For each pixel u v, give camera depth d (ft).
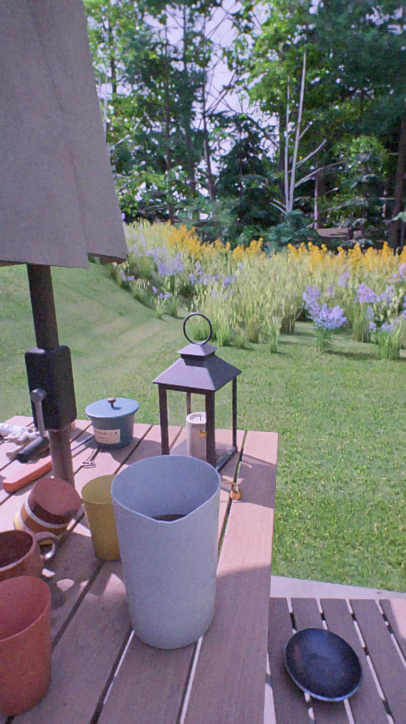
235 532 2.340
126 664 1.601
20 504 2.646
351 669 2.460
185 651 1.648
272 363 14.987
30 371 2.289
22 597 1.564
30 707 1.440
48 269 2.233
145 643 1.685
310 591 4.902
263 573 2.038
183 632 1.629
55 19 1.786
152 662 1.606
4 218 1.765
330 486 7.078
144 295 26.932
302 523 6.113
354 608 2.929
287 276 24.933
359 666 2.432
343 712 2.273
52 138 1.801
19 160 1.740
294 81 59.634
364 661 2.551
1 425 3.613
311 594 4.859
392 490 6.931
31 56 1.718
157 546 1.459
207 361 2.892
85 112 1.947
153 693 1.493
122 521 1.537
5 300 17.528
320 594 4.856
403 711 2.272
